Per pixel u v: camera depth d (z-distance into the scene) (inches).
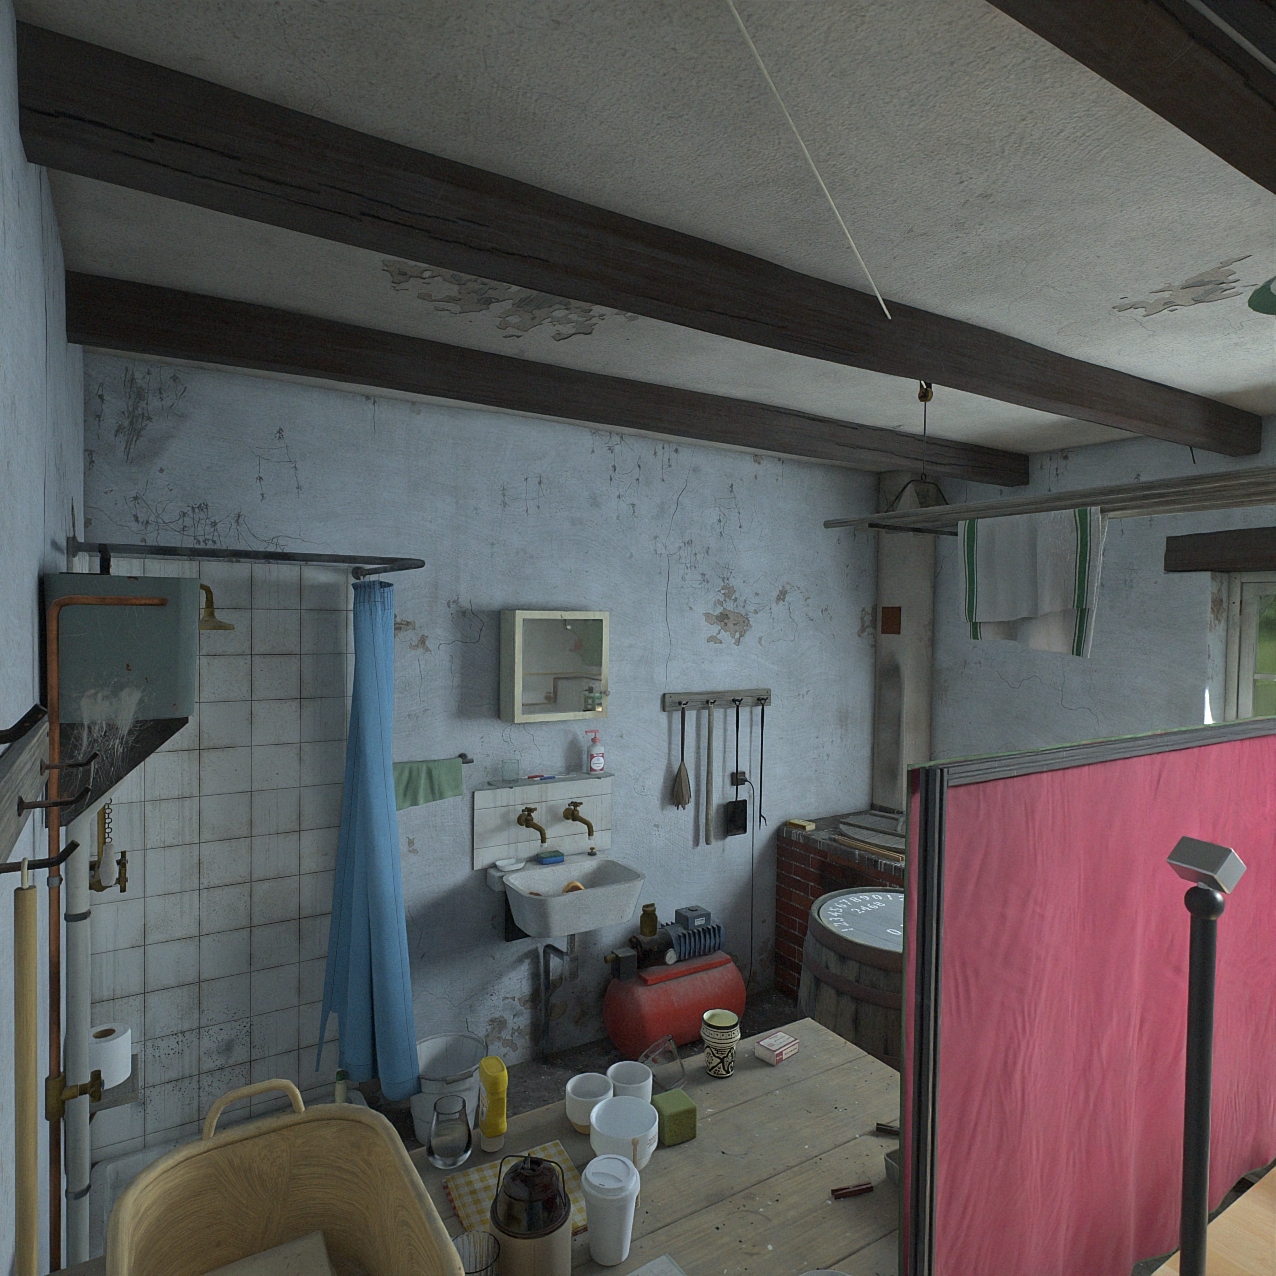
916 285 72.23
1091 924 43.05
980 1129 37.68
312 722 109.11
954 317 80.16
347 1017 109.67
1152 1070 46.93
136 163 44.43
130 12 40.94
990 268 68.83
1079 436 131.02
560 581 128.37
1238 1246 48.21
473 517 120.60
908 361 77.11
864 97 46.43
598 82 45.57
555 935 112.41
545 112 48.35
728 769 147.38
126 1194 41.10
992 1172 38.29
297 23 41.43
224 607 103.12
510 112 48.36
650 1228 50.26
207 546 102.41
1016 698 148.50
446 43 42.45
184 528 101.06
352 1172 47.81
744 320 66.79
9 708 37.13
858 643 163.88
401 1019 104.70
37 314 48.25
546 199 57.17
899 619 160.95
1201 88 37.01
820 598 158.07
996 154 51.72
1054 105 46.79
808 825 150.20
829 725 160.40
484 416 121.01
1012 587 91.66
